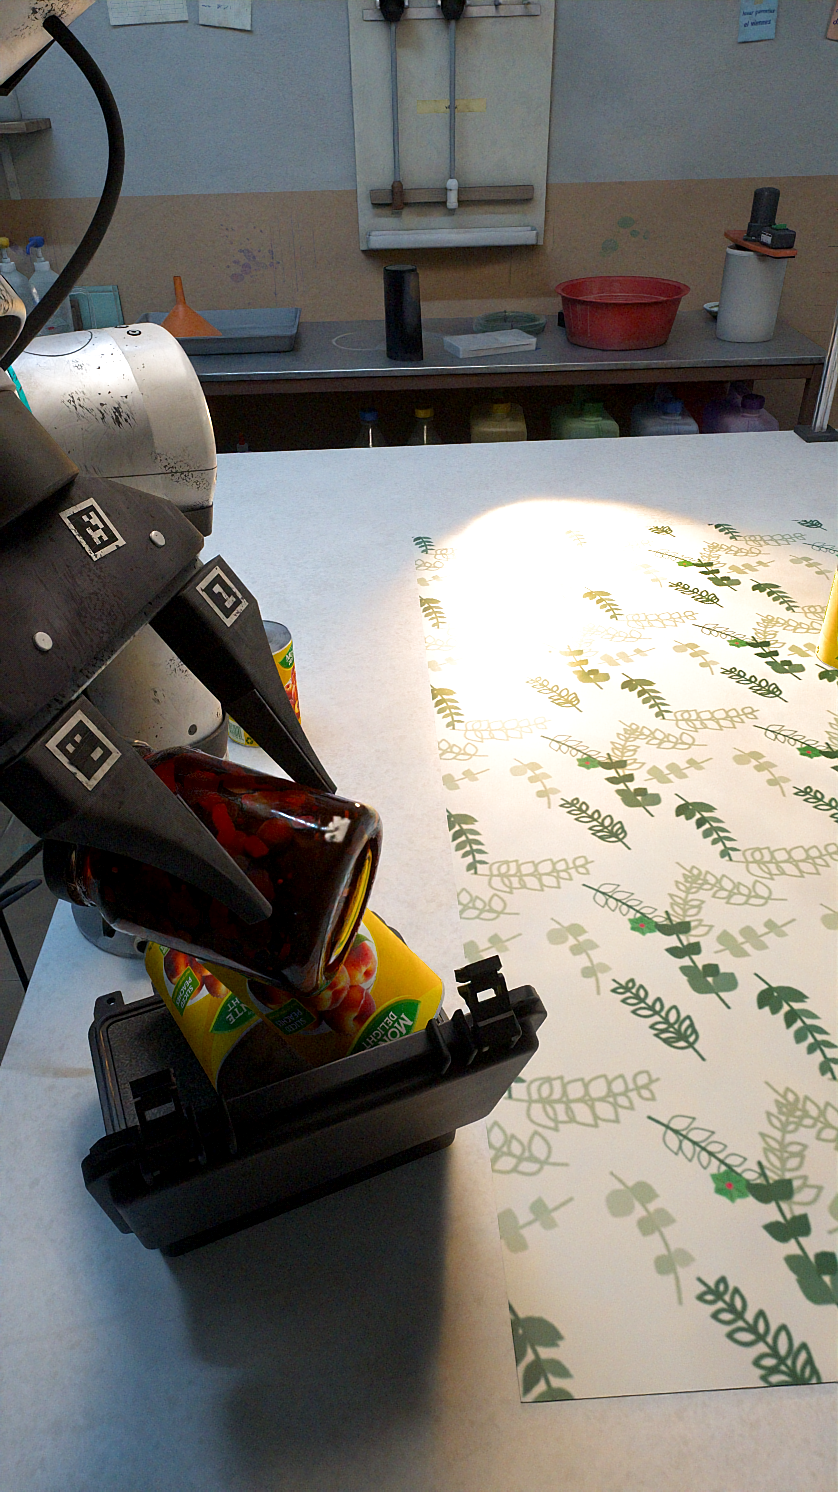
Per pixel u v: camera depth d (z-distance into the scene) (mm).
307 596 1226
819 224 2221
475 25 1988
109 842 293
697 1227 556
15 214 2188
